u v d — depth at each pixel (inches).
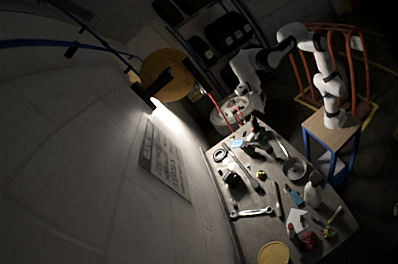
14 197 5.77
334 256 19.84
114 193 12.91
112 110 21.87
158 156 24.77
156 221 14.93
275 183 27.44
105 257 8.34
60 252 6.28
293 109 70.15
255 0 72.31
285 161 27.88
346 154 33.08
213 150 51.73
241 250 23.93
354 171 27.21
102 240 9.08
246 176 35.44
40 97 11.17
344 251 17.43
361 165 24.68
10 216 5.00
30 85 10.53
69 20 51.54
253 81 20.33
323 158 36.85
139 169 18.46
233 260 23.13
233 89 118.36
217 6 84.29
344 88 14.26
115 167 15.14
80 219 8.81
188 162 36.92
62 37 21.99
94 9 85.92
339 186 31.46
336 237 11.32
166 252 12.96
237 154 42.36
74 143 12.32
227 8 84.35
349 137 18.44
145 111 34.45
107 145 16.17
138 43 106.83
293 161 26.88
